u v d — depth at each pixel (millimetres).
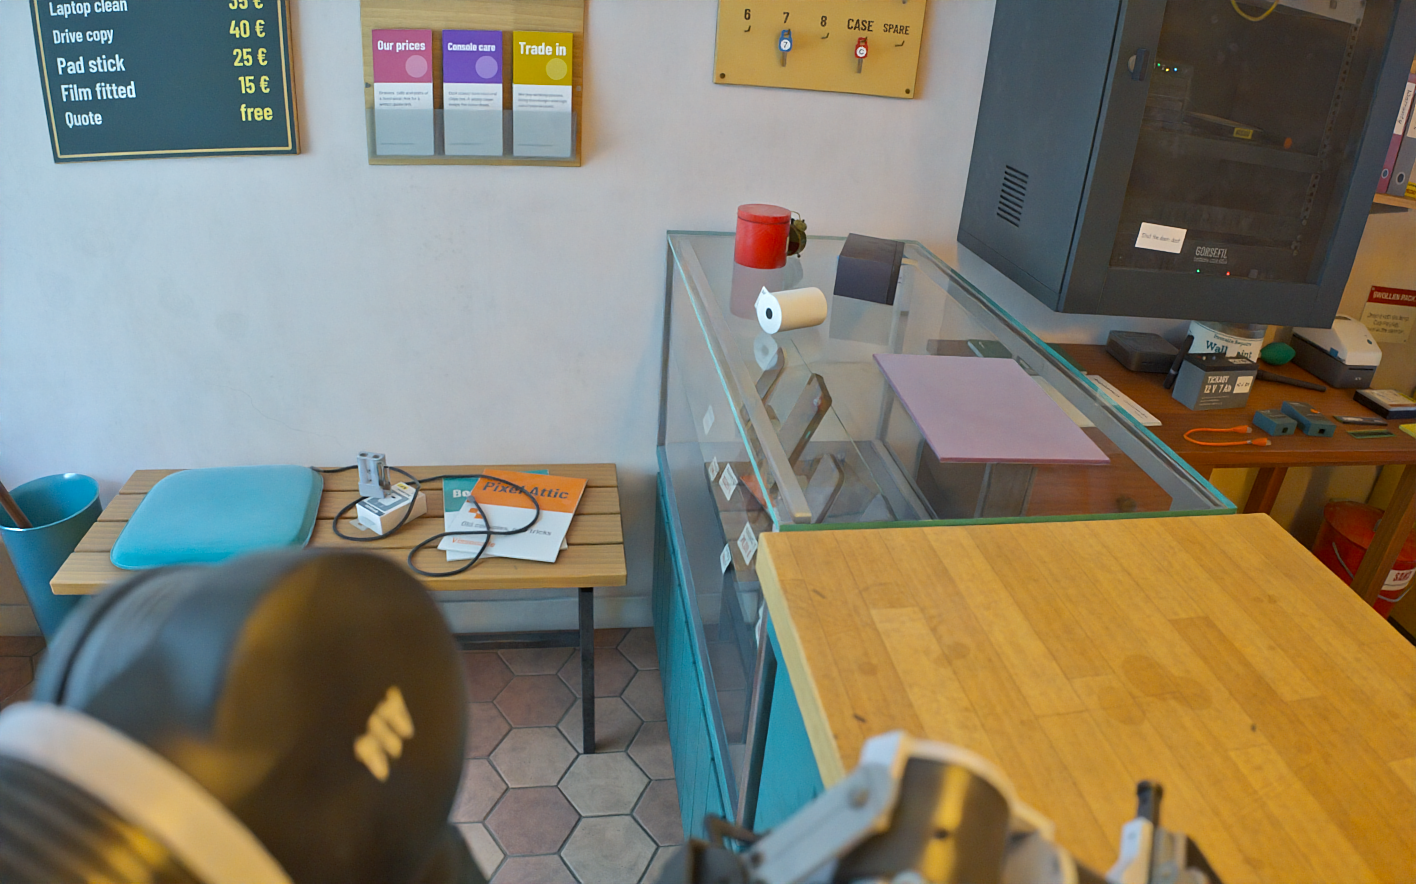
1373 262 1943
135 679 190
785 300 1159
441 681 258
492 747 1713
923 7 1499
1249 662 643
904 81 1561
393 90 1409
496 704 1820
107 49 1292
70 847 155
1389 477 2241
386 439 1752
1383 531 1753
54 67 1285
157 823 165
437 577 1446
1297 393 1767
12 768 163
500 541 1536
